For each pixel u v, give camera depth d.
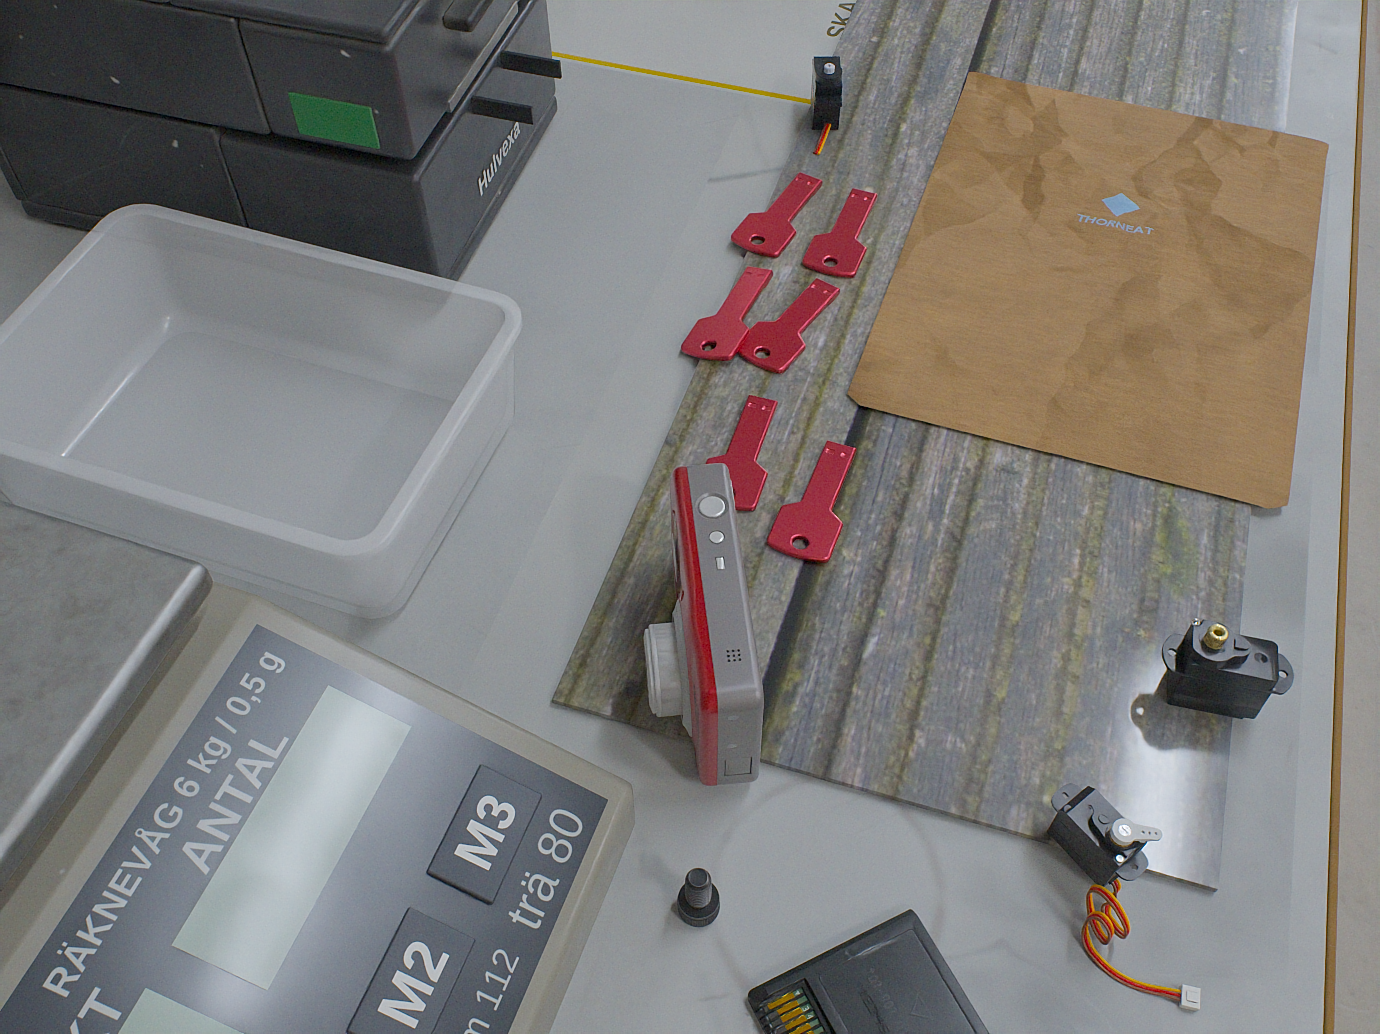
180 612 0.359
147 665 0.351
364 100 0.485
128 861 0.340
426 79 0.497
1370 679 1.485
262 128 0.511
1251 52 0.666
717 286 0.574
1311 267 0.571
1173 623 0.464
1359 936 1.312
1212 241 0.581
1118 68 0.659
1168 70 0.658
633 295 0.571
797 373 0.537
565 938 0.368
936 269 0.571
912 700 0.447
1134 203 0.597
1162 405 0.524
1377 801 1.398
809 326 0.553
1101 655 0.457
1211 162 0.613
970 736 0.439
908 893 0.411
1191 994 0.388
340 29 0.464
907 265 0.572
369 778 0.369
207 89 0.504
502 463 0.515
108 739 0.357
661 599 0.472
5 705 0.339
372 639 0.467
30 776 0.327
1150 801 0.424
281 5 0.469
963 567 0.479
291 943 0.343
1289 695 0.451
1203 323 0.551
